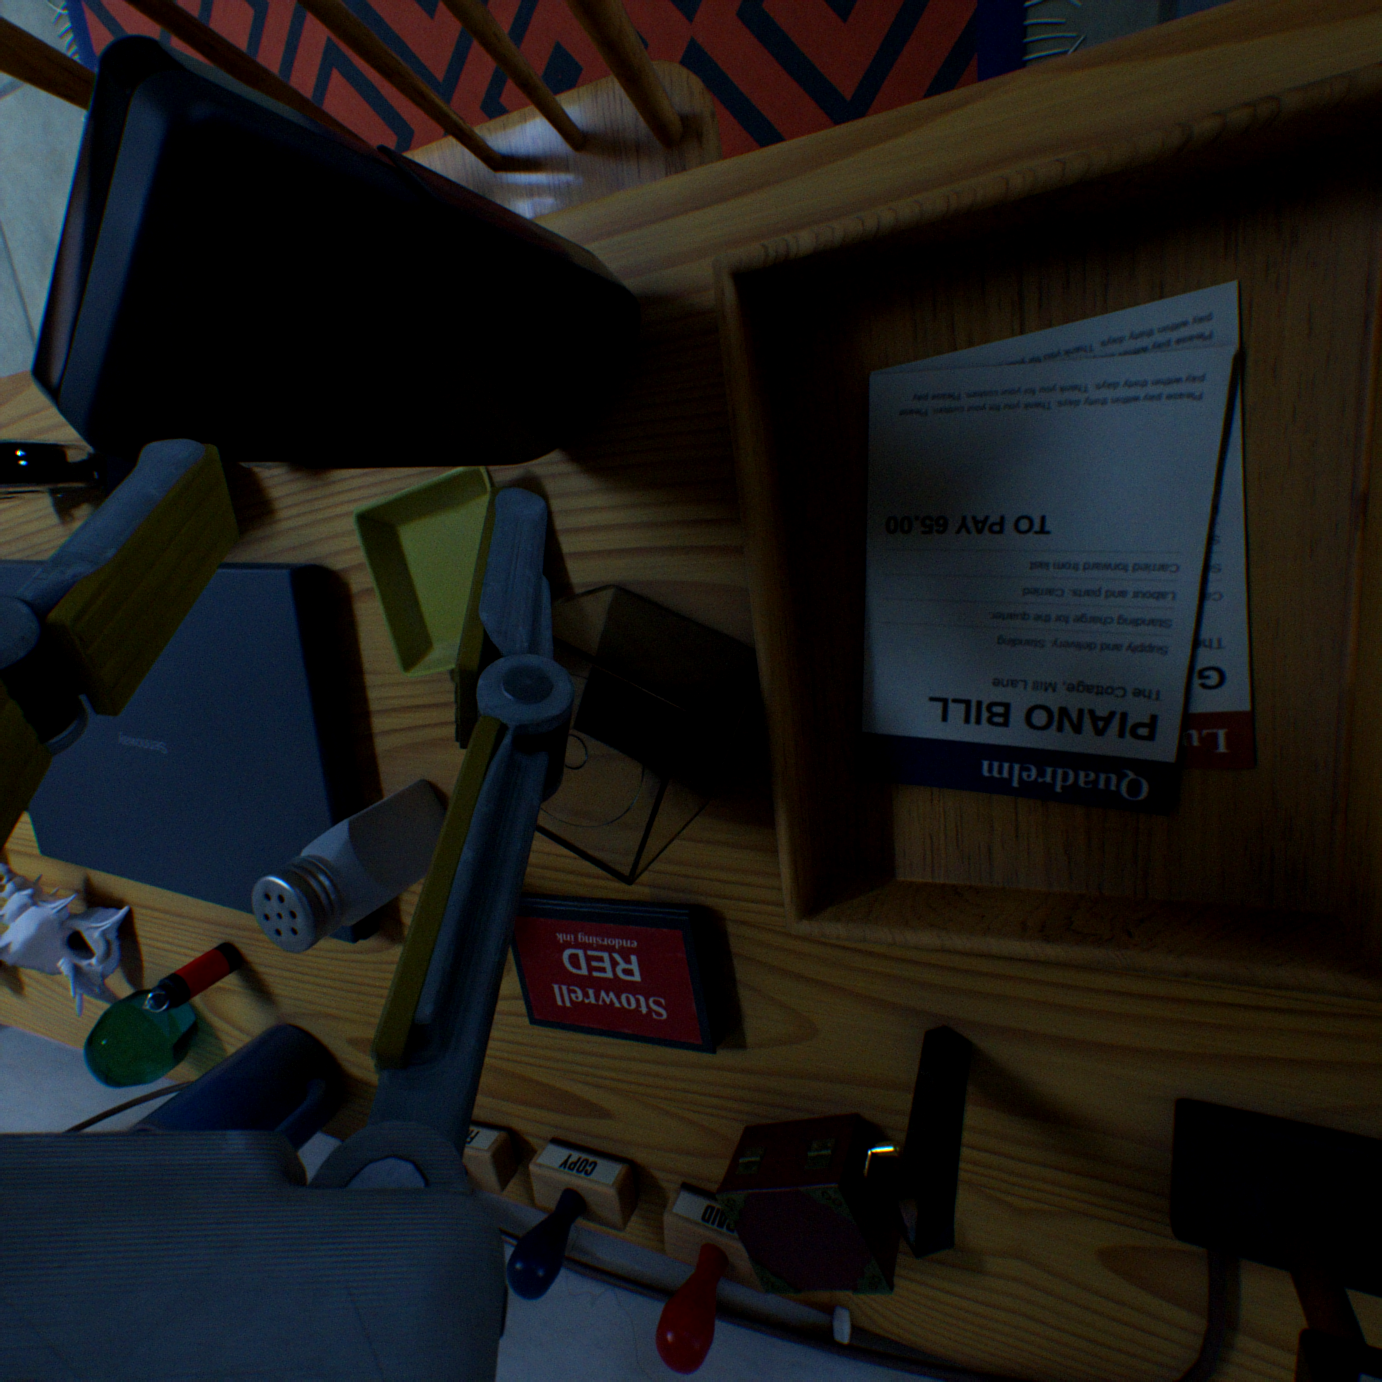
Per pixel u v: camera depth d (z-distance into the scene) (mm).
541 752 131
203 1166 68
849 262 245
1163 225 225
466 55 1055
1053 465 250
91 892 601
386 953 470
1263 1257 286
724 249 282
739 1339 410
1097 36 786
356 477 382
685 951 356
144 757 481
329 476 389
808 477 286
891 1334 385
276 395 190
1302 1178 273
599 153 574
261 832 451
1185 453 234
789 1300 408
